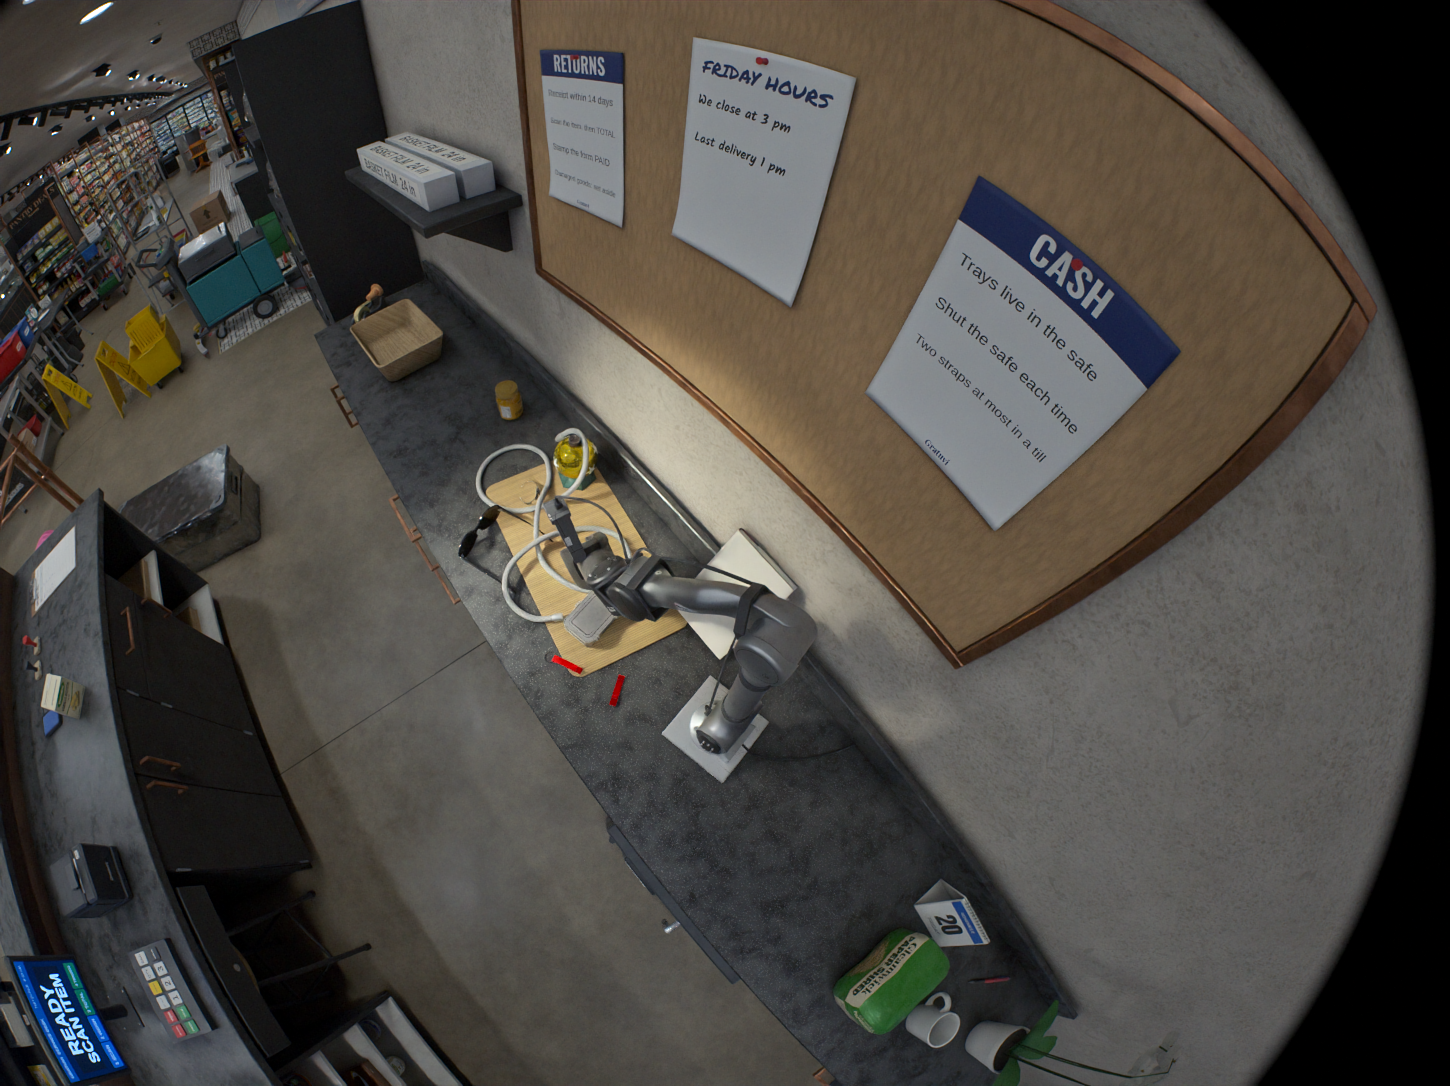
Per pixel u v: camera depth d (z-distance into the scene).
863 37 0.218
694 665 0.978
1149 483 0.250
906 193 0.309
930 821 0.771
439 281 1.497
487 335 1.407
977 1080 0.504
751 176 0.427
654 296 0.711
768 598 0.511
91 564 1.082
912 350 0.412
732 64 0.330
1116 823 0.389
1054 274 0.241
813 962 0.709
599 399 1.117
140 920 0.658
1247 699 0.190
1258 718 0.175
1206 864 0.230
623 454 1.109
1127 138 0.112
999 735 0.567
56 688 0.802
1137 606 0.309
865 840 0.812
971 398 0.383
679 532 1.082
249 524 2.063
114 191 4.329
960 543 0.487
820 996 0.675
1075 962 0.498
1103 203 0.167
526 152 0.699
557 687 0.959
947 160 0.255
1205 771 0.246
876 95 0.258
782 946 0.729
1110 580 0.319
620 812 0.854
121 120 4.826
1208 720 0.241
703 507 1.000
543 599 1.036
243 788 1.329
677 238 0.589
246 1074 0.524
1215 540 0.207
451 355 1.389
